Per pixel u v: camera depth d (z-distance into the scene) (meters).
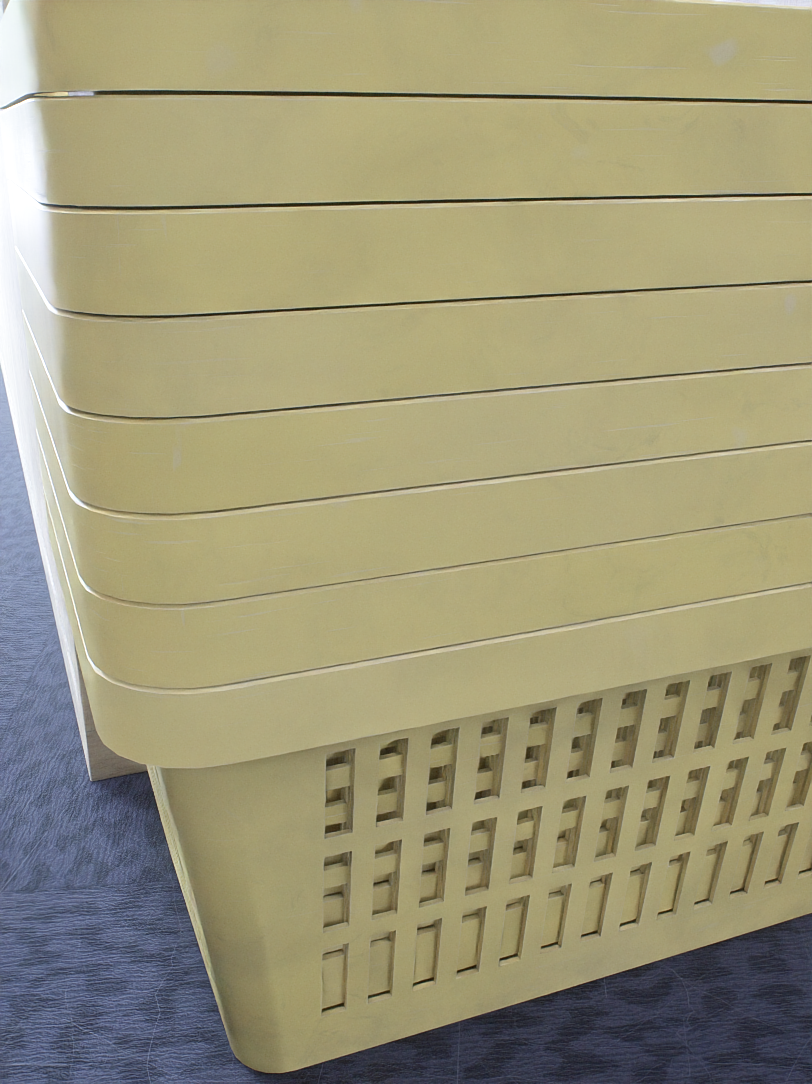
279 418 0.347
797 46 0.372
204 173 0.315
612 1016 0.535
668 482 0.412
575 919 0.525
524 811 0.495
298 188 0.326
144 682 0.370
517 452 0.383
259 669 0.374
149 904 0.613
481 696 0.412
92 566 0.365
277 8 0.307
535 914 0.512
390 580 0.382
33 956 0.574
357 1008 0.495
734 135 0.374
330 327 0.344
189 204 0.316
